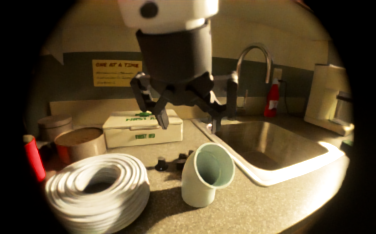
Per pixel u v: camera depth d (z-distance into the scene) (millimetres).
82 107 578
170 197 261
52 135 426
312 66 904
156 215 223
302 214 216
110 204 175
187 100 192
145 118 479
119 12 400
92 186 271
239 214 227
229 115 195
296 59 841
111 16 427
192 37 117
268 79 492
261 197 262
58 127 435
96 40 525
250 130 733
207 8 102
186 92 172
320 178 304
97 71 561
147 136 446
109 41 541
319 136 557
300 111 984
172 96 192
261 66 780
